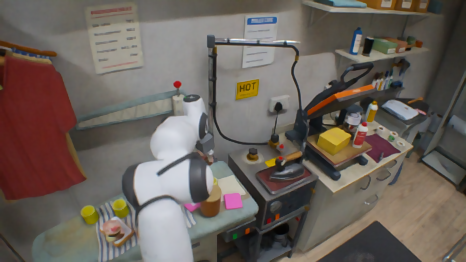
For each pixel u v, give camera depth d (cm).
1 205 112.1
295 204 148.0
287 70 163.0
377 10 142.6
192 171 57.7
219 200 112.3
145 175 57.7
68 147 103.0
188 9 113.4
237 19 127.9
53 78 79.3
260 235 146.2
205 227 113.0
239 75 146.9
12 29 81.9
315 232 177.1
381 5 145.4
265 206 132.1
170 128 64.2
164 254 50.1
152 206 52.3
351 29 172.8
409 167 286.5
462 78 236.3
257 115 170.6
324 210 162.6
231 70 142.5
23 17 82.0
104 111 109.7
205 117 98.8
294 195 141.3
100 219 111.3
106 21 98.3
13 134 81.3
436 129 295.7
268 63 151.8
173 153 62.5
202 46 126.6
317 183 155.7
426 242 202.2
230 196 127.0
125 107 113.6
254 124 173.5
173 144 62.7
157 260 50.2
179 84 117.6
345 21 165.8
